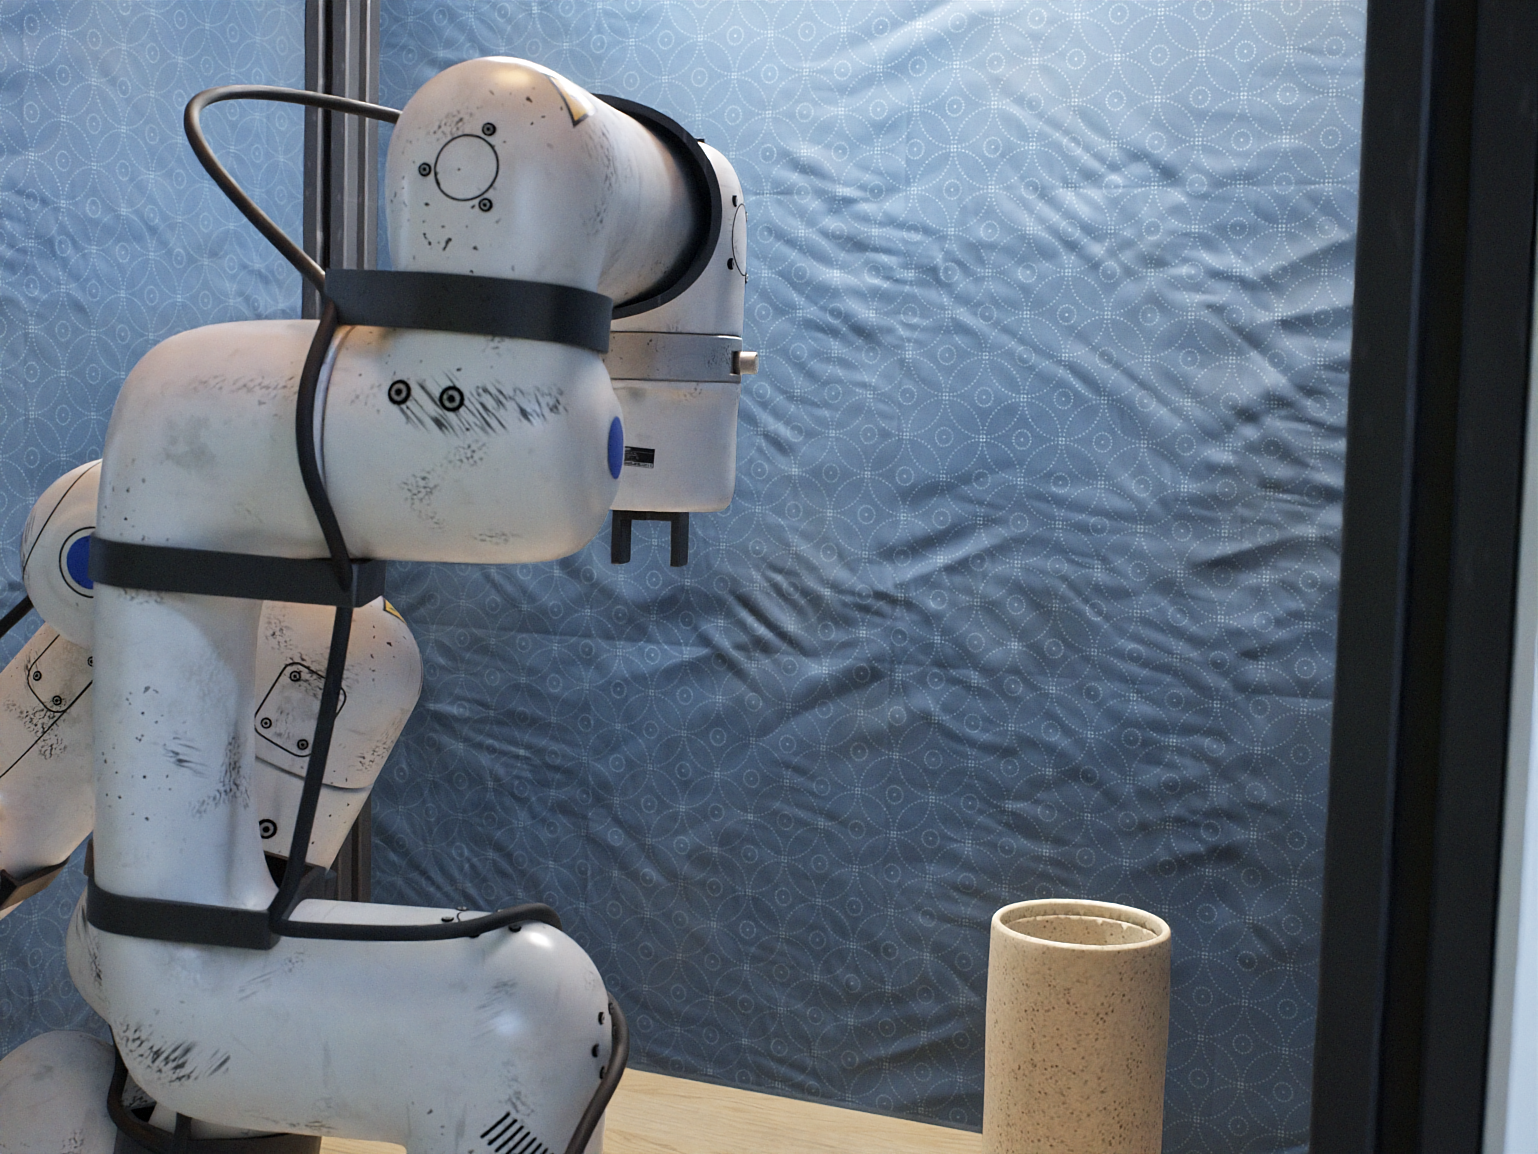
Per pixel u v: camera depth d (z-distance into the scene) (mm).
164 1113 763
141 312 1359
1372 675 474
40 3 1260
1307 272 1235
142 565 657
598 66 1435
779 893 1417
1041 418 1313
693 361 863
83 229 1306
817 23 1361
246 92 775
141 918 666
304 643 763
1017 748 1335
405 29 1502
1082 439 1302
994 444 1328
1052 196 1300
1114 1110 1087
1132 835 1306
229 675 690
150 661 664
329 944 676
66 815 918
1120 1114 1088
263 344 660
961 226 1328
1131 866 1307
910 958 1378
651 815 1457
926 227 1338
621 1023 698
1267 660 1261
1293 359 1242
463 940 674
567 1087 665
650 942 1464
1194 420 1271
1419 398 473
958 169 1326
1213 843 1283
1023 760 1334
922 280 1342
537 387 637
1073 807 1321
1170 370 1275
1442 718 469
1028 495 1320
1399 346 466
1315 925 1259
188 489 655
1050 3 1292
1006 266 1316
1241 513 1262
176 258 1386
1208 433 1267
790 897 1414
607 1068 682
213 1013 668
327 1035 661
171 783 671
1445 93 467
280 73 1472
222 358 658
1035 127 1302
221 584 659
